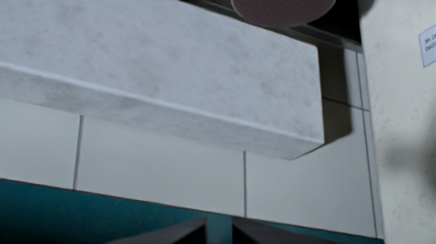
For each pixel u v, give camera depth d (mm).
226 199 524
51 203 442
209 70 497
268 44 543
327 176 595
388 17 578
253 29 541
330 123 624
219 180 528
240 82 510
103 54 451
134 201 476
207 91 488
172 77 475
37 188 440
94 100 455
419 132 513
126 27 471
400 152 527
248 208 533
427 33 529
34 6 436
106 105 463
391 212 520
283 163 572
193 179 515
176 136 522
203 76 492
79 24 450
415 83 529
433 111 505
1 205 423
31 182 443
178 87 475
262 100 515
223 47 514
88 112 474
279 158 572
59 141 466
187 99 475
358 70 678
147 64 468
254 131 509
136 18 479
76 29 447
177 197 500
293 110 529
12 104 457
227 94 498
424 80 521
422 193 496
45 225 434
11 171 438
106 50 453
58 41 435
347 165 615
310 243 113
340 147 619
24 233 424
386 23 579
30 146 452
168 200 495
